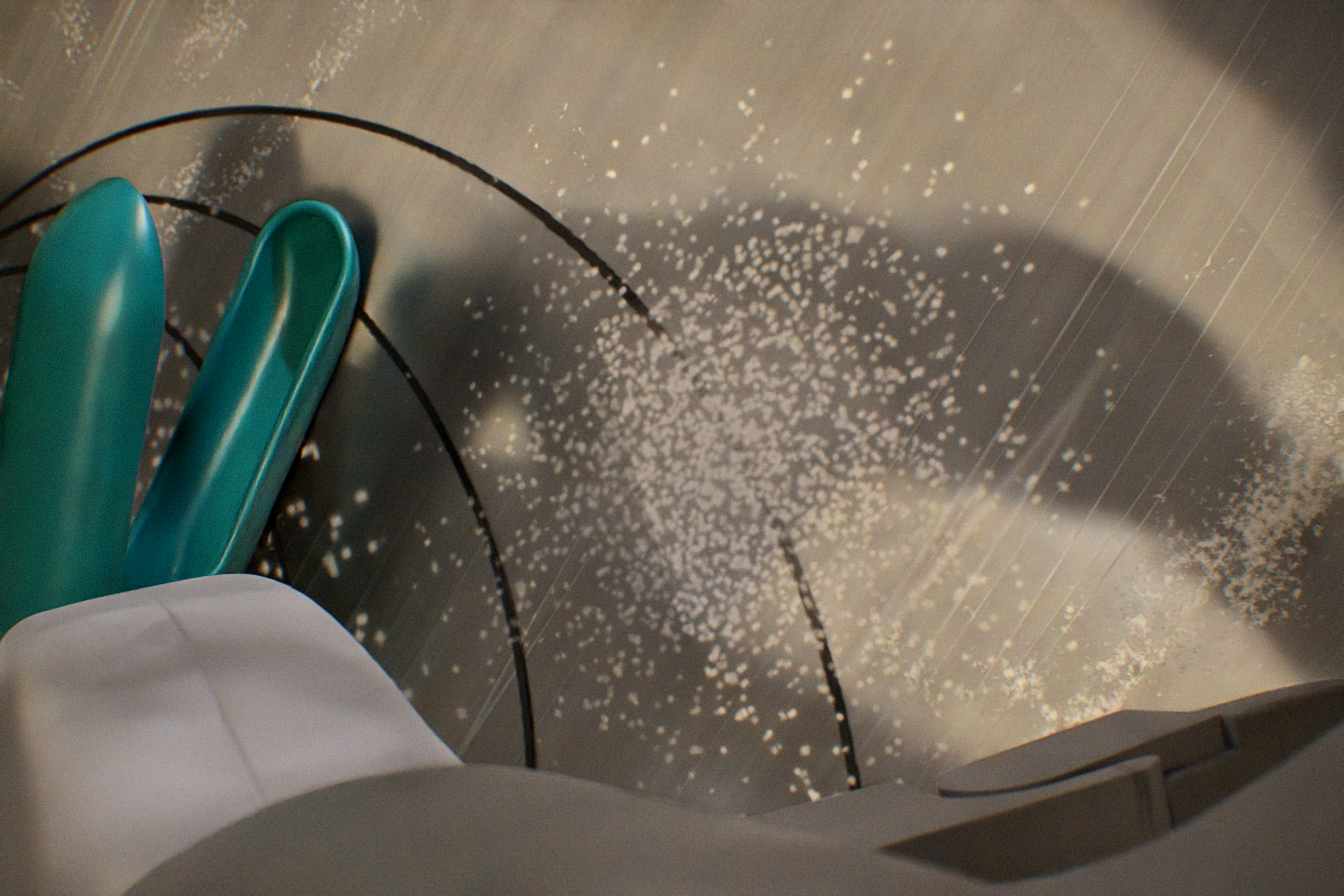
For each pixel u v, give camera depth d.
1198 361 0.252
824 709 0.282
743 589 0.291
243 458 0.343
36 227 0.393
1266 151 0.247
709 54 0.298
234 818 0.100
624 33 0.307
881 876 0.056
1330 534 0.240
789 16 0.290
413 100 0.332
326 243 0.330
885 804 0.131
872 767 0.277
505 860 0.060
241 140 0.357
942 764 0.271
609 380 0.306
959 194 0.273
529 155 0.317
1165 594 0.253
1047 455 0.264
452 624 0.323
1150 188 0.256
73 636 0.129
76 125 0.386
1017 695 0.265
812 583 0.284
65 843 0.102
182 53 0.368
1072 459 0.262
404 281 0.332
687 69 0.300
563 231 0.312
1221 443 0.249
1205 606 0.250
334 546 0.339
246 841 0.080
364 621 0.334
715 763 0.293
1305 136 0.243
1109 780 0.122
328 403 0.341
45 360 0.278
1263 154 0.247
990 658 0.268
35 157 0.394
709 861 0.056
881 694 0.277
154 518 0.340
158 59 0.372
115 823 0.102
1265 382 0.246
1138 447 0.256
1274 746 0.137
